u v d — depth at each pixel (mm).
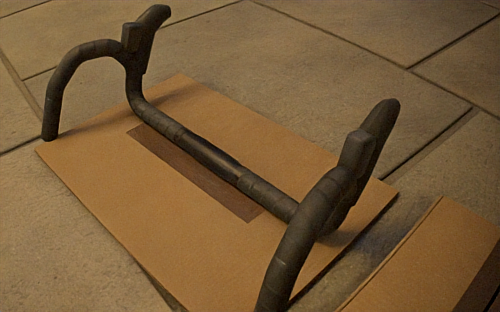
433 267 364
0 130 796
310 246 377
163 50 965
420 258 374
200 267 505
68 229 587
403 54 850
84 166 673
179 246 533
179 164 652
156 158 669
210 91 797
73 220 600
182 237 544
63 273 530
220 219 560
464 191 546
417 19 975
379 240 510
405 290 351
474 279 344
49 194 646
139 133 723
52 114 710
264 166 627
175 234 549
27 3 1357
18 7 1339
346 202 458
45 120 716
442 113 685
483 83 741
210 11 1126
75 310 486
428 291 345
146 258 524
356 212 538
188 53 941
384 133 434
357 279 472
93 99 839
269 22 1023
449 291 341
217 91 811
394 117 439
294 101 760
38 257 553
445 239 385
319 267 482
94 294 501
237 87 814
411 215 531
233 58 902
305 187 585
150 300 488
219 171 606
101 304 489
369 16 1006
